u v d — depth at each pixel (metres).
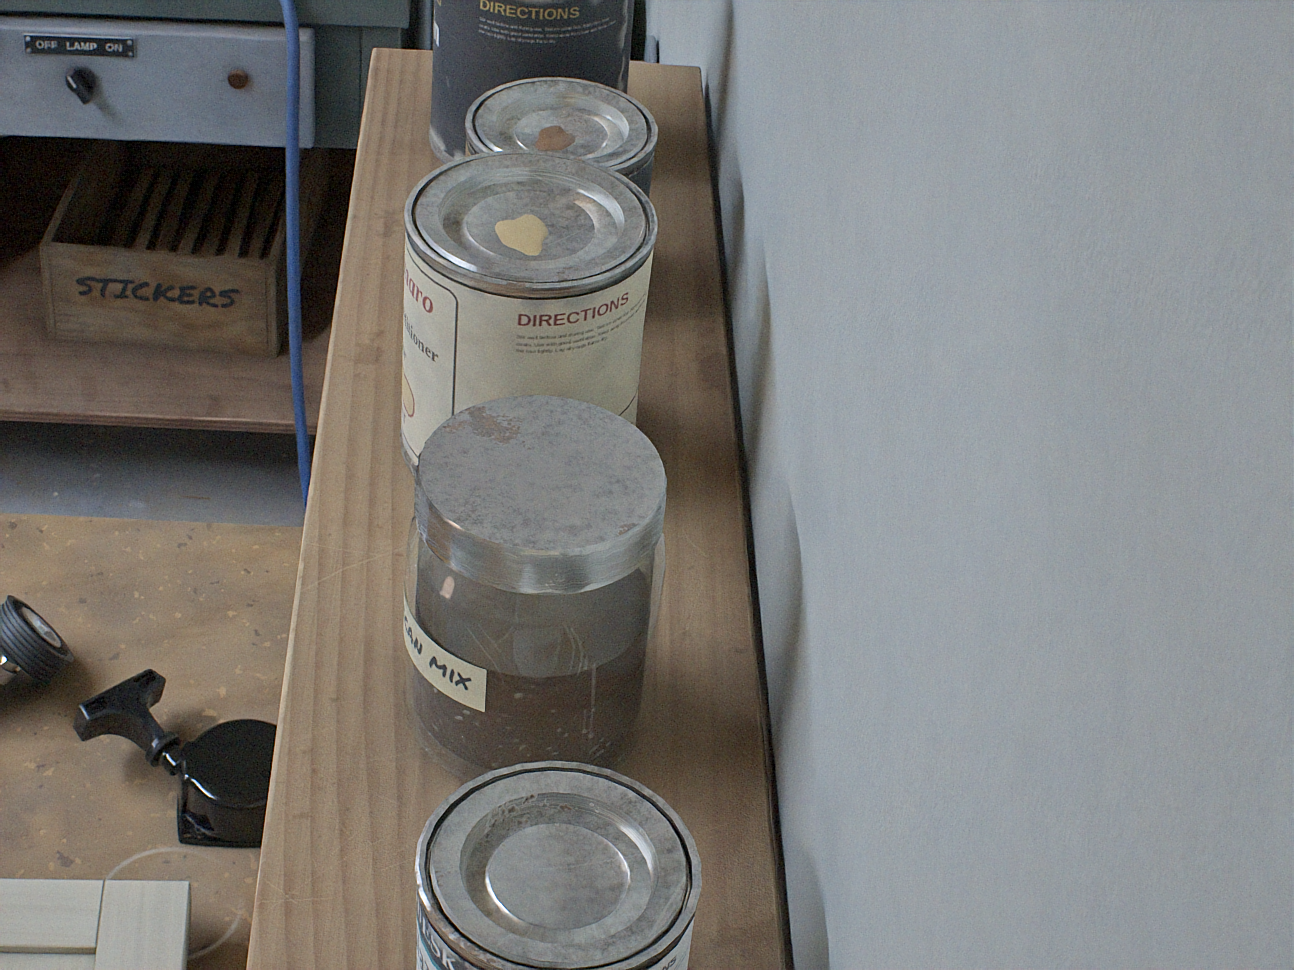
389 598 0.772
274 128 2.432
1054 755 0.381
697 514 0.820
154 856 1.359
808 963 0.639
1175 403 0.323
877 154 0.588
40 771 1.404
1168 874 0.315
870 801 0.554
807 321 0.704
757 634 0.792
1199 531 0.309
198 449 3.010
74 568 1.552
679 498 0.827
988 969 0.420
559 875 0.594
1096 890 0.351
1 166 3.167
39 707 1.447
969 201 0.471
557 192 0.804
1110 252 0.361
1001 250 0.439
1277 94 0.284
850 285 0.623
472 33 0.941
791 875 0.682
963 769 0.452
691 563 0.799
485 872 0.593
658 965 0.576
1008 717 0.416
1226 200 0.303
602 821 0.611
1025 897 0.395
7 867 1.341
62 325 2.846
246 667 1.493
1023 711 0.405
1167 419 0.326
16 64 2.371
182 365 2.839
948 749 0.467
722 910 0.677
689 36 1.194
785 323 0.756
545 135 0.885
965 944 0.441
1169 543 0.323
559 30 0.933
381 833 0.690
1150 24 0.342
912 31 0.544
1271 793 0.275
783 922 0.693
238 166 3.163
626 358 0.793
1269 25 0.287
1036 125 0.414
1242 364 0.294
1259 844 0.278
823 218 0.679
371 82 1.043
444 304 0.764
